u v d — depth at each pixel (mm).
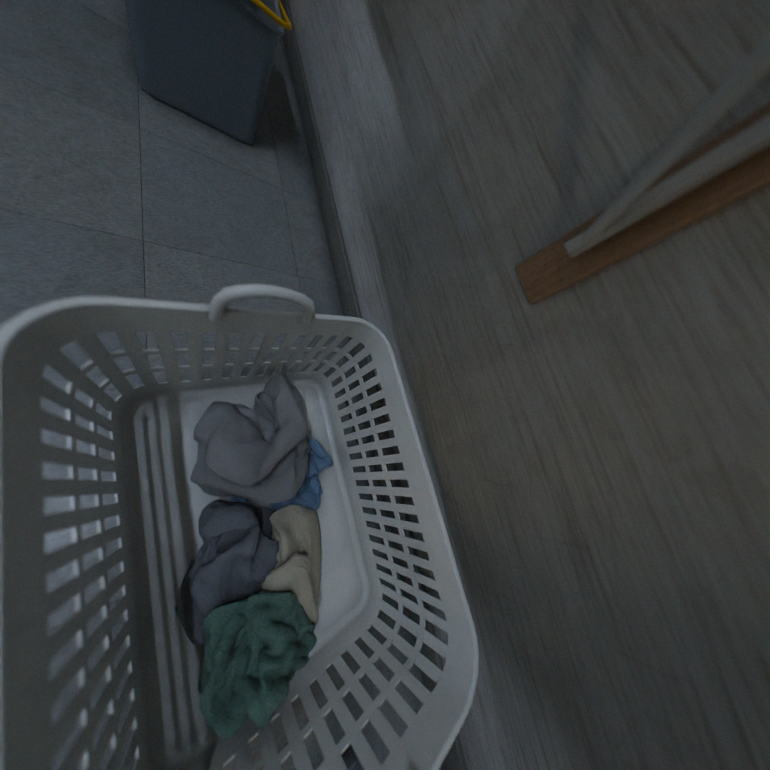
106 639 251
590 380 294
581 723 319
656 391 253
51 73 462
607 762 300
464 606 359
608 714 297
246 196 637
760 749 216
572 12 289
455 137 416
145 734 295
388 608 465
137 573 337
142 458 377
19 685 154
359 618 478
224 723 301
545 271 313
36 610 175
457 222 421
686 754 250
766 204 200
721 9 212
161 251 482
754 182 197
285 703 359
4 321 340
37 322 197
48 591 298
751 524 213
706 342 227
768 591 209
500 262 368
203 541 382
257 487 383
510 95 346
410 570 430
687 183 206
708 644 235
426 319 486
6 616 153
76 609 217
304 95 835
